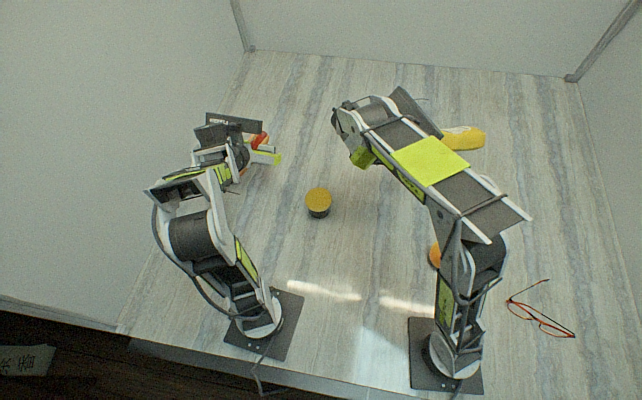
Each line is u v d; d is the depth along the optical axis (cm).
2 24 44.2
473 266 37.2
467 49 105.4
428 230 82.7
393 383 66.4
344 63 114.9
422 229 82.8
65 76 54.0
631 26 86.0
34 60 48.8
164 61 77.4
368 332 71.3
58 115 53.7
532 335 69.9
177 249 37.9
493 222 33.9
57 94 53.1
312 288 76.4
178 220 38.9
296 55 117.9
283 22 108.9
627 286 74.3
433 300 74.2
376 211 85.8
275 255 80.7
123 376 142.7
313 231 83.6
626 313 71.5
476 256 37.1
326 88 109.1
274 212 86.7
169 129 83.0
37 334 152.6
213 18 95.7
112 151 65.9
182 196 45.7
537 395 64.6
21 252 51.1
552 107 101.6
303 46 115.6
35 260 53.5
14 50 46.0
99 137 62.4
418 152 42.2
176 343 71.5
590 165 90.6
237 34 112.1
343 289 76.1
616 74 88.9
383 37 107.1
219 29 99.9
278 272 78.6
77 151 58.2
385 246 80.9
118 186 68.9
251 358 69.5
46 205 54.0
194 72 90.2
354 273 77.8
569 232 81.1
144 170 76.1
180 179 42.4
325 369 68.0
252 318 60.8
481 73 110.1
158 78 76.2
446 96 105.4
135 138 71.7
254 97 108.1
